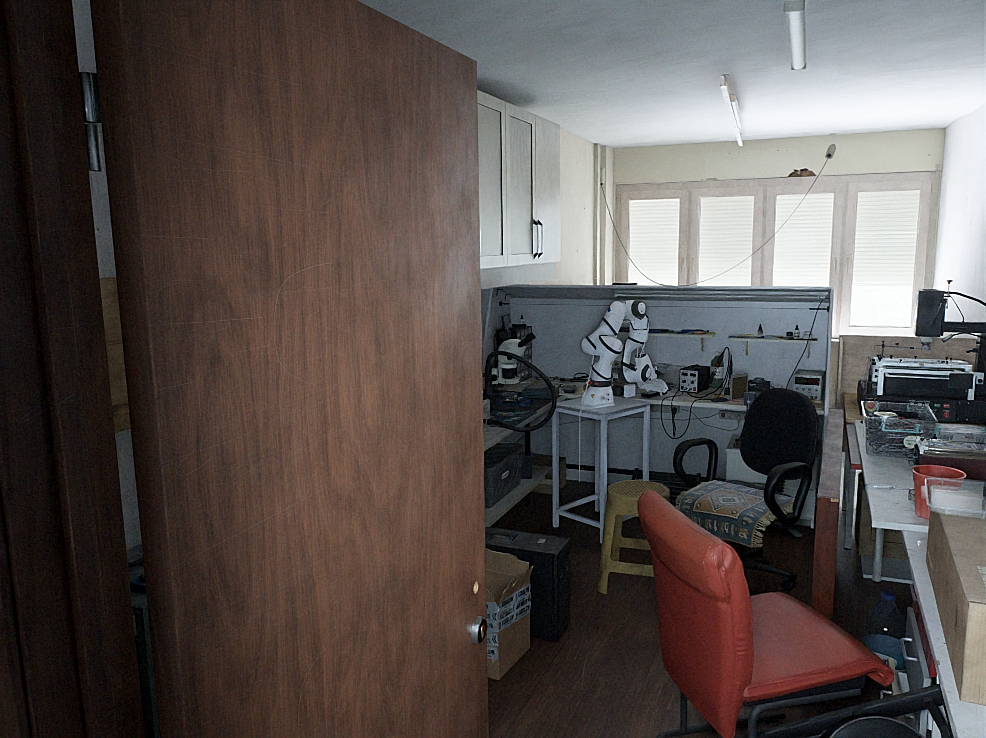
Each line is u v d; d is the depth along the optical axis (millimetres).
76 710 778
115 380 2513
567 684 3050
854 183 7247
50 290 715
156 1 767
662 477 5242
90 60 2384
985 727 1572
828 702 2905
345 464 1122
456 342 1446
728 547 2105
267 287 943
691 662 2363
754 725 2244
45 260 709
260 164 920
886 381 4194
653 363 5297
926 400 4055
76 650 775
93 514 771
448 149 1375
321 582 1081
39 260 707
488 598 3043
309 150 1006
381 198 1176
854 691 2307
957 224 6294
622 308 4539
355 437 1143
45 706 746
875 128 6874
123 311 790
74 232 749
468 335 1495
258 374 936
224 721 912
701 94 5131
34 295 714
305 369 1022
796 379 4639
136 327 787
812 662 2288
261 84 915
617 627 3493
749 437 4070
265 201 932
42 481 731
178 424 822
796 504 3681
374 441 1193
